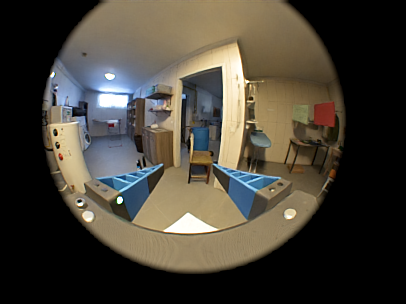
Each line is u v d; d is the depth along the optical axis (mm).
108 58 976
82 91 1634
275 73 1413
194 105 3373
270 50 802
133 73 2022
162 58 1546
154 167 98
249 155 2221
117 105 3750
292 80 1218
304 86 955
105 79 1839
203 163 1301
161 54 1395
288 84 1343
